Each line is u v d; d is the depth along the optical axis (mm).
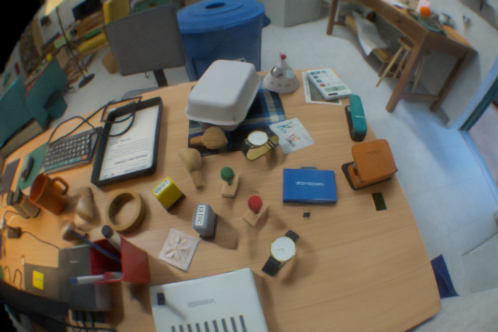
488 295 251
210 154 470
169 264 359
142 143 476
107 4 1378
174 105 548
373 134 511
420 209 1228
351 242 385
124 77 1878
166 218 399
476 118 1440
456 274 1017
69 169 450
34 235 352
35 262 318
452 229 1159
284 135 496
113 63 1827
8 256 296
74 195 414
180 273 352
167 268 355
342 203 422
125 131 491
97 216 393
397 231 395
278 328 315
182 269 354
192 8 985
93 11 2210
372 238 389
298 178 427
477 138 1591
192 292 308
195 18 906
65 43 2414
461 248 1094
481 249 889
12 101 927
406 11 1068
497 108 1979
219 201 419
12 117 1074
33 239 346
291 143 486
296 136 497
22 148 501
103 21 2407
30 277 283
